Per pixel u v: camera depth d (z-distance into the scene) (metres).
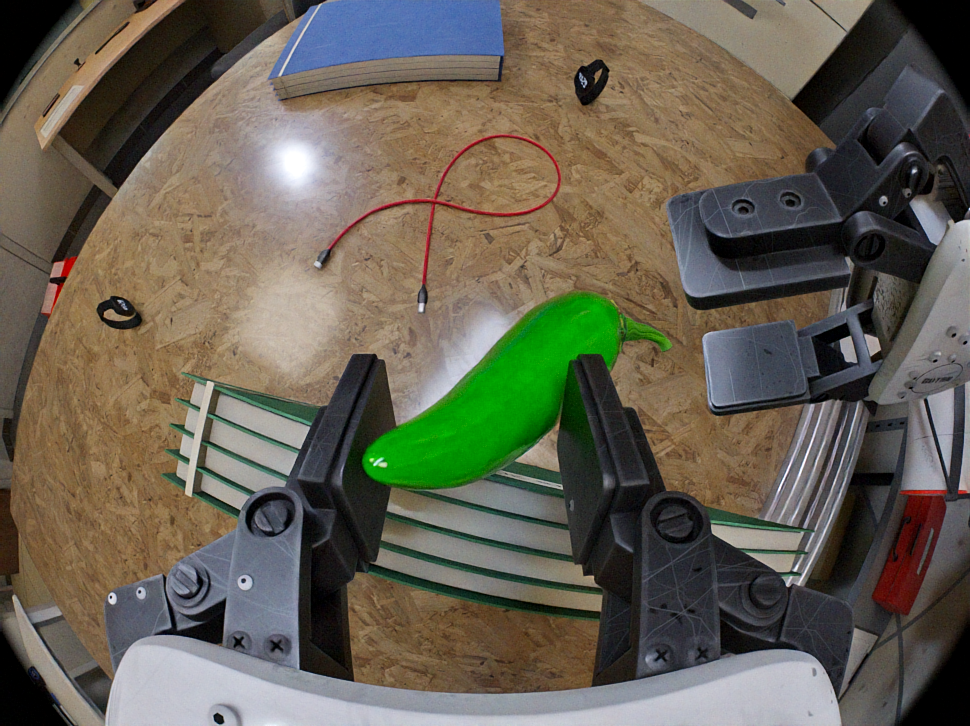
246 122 0.422
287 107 0.427
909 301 0.058
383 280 0.390
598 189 0.421
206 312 0.376
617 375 0.386
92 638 0.269
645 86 0.463
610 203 0.419
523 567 0.143
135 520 0.328
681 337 0.397
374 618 0.335
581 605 0.141
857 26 0.354
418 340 0.382
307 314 0.381
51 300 0.857
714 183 0.437
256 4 0.862
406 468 0.071
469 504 0.142
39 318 1.037
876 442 0.935
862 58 0.383
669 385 0.387
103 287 0.373
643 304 0.400
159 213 0.394
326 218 0.399
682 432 0.380
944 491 0.149
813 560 0.321
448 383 0.377
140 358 0.362
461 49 0.394
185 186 0.402
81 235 1.122
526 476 0.192
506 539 0.145
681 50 0.496
